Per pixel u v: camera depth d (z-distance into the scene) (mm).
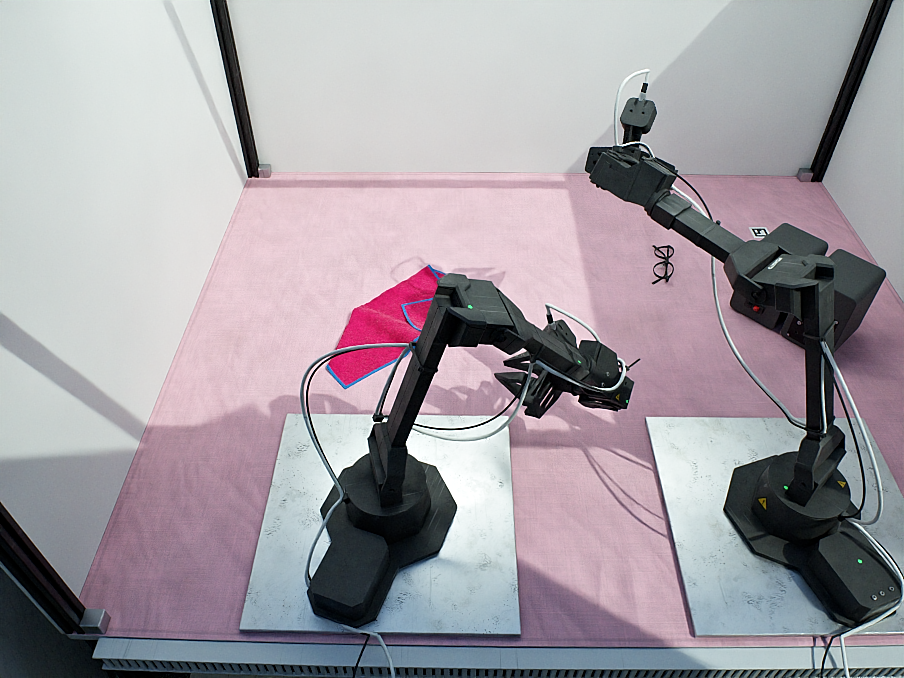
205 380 1354
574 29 1626
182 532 1117
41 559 890
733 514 1114
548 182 1858
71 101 1005
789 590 1029
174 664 985
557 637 993
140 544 1101
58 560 982
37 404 933
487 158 1865
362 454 1215
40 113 929
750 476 1165
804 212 1756
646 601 1030
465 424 1262
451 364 1382
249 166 1860
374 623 1000
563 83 1718
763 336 1433
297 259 1626
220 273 1591
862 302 1303
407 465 1098
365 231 1703
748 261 942
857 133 1684
